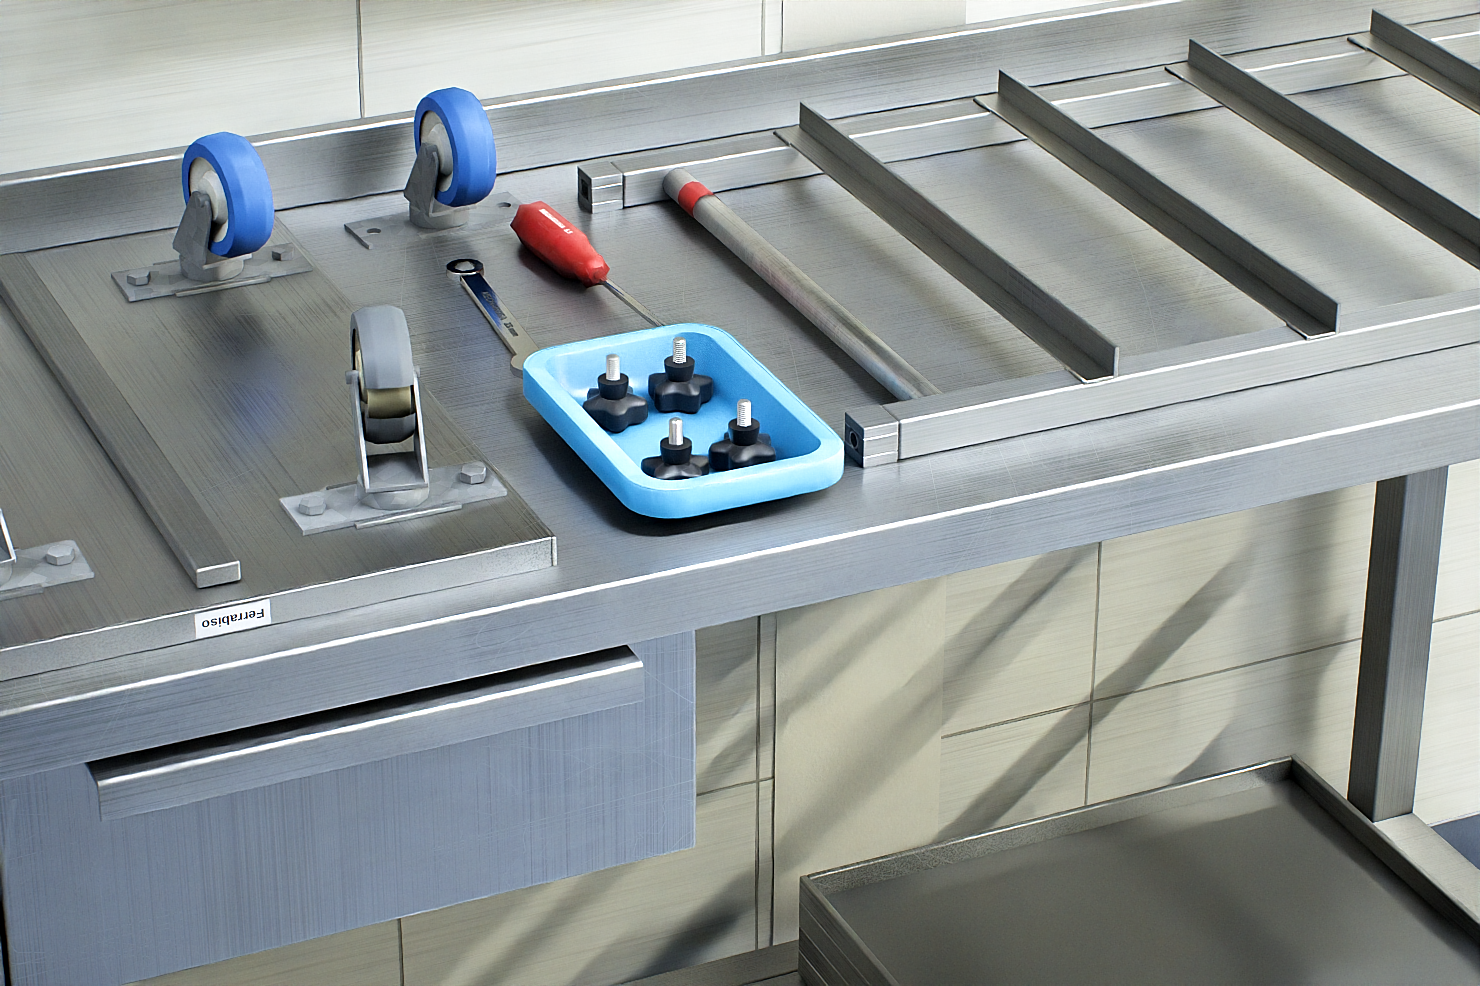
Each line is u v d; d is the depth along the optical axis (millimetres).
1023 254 2349
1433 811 3129
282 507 1994
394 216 2390
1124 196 2365
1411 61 2586
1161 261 2340
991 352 2218
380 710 1938
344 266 2325
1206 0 2642
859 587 2028
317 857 1989
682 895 2824
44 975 1948
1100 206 2420
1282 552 2933
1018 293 2218
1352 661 3016
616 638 1974
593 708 1982
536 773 2027
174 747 1903
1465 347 2229
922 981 2662
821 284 2305
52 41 2319
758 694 2773
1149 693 2937
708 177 2428
